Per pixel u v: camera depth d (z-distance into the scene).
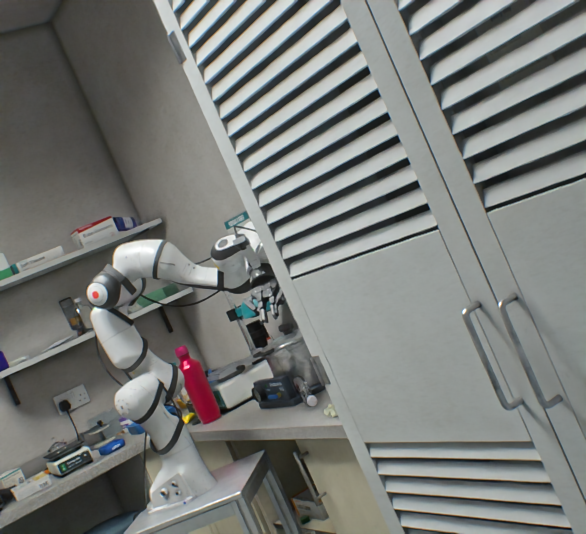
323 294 1.932
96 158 4.252
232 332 3.939
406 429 1.868
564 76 1.229
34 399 3.926
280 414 2.793
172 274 2.586
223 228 3.641
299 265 1.982
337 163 1.718
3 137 4.067
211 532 3.605
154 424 2.642
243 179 2.023
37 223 4.068
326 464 2.547
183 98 3.503
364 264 1.767
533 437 1.556
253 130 1.933
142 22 3.540
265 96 1.847
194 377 3.194
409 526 2.009
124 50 3.758
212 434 3.053
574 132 1.255
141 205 4.219
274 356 2.920
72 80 4.266
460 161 1.446
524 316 1.461
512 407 1.526
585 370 1.398
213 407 3.209
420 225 1.592
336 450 2.468
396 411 1.873
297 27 1.659
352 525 2.559
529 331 1.465
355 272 1.803
